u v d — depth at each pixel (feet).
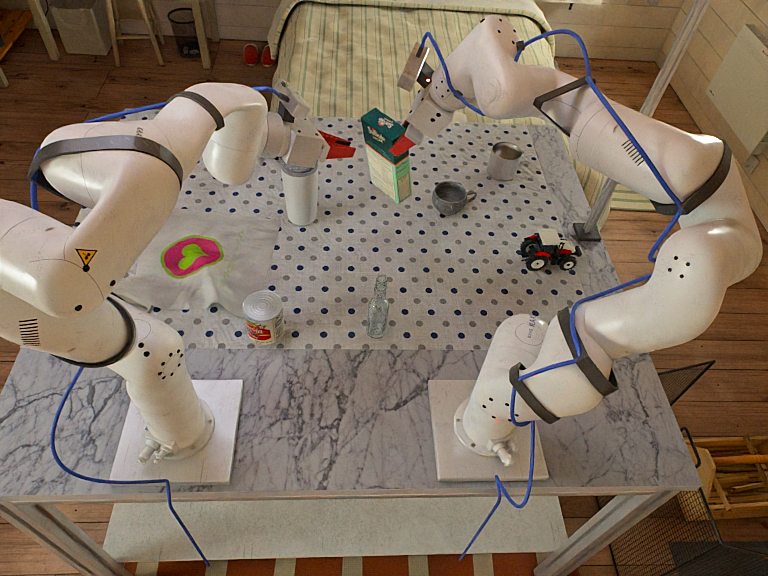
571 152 2.430
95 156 1.844
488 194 5.115
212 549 5.124
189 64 11.724
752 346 8.039
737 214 2.310
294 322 4.057
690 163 2.087
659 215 9.718
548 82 2.678
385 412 3.657
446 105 2.948
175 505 5.345
